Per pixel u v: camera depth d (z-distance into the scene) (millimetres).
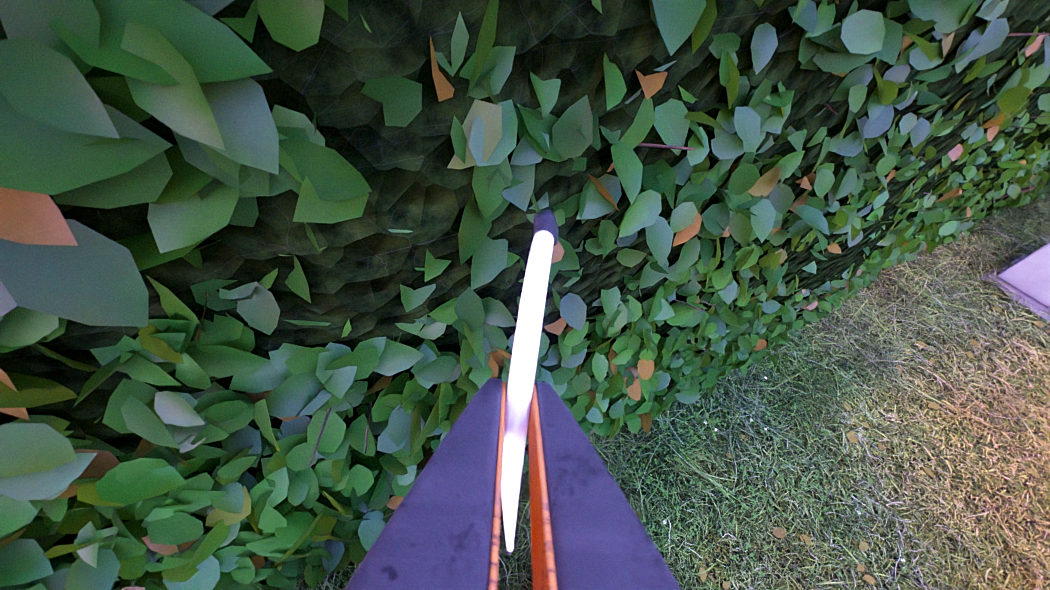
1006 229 1769
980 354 1403
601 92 280
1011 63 532
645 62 281
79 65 135
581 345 549
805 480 1089
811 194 600
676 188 412
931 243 1266
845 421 1217
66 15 130
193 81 138
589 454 86
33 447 249
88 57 130
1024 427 1237
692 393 900
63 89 129
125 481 311
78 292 196
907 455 1163
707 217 449
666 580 59
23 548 330
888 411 1253
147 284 253
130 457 375
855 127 498
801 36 329
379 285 323
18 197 156
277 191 212
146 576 487
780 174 465
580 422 735
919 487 1109
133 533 420
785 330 1115
